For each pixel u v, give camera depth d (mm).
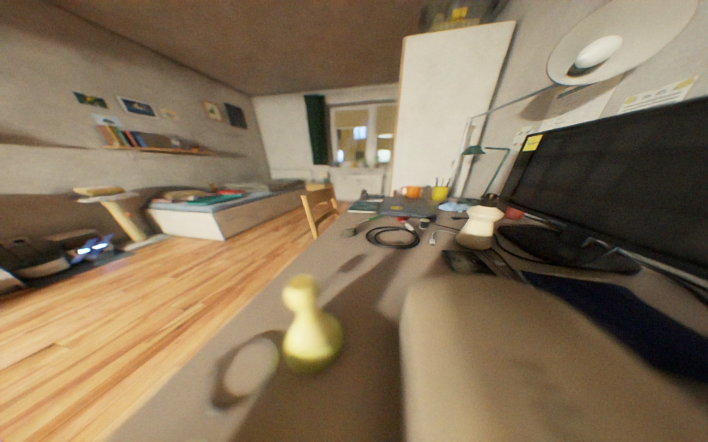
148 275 1141
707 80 298
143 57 1625
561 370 95
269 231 1885
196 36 1494
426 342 114
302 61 1860
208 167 2291
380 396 141
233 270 1194
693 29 318
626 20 341
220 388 146
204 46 1621
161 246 1544
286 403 137
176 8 1225
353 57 1791
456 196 1283
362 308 226
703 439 71
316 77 2204
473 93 978
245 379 152
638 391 86
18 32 1094
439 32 889
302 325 148
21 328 774
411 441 92
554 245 377
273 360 164
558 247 368
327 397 140
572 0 564
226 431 122
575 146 349
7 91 1080
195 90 2060
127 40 1522
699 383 149
